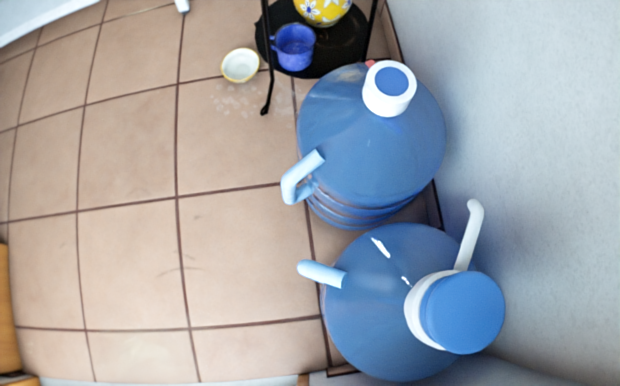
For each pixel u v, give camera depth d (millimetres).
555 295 473
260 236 924
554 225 467
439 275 405
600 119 349
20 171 868
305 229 941
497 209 626
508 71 519
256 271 903
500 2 491
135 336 820
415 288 418
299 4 813
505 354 634
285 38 851
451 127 769
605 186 358
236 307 876
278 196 953
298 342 873
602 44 318
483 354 724
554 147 445
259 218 935
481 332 344
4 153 869
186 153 951
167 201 915
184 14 1052
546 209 482
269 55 789
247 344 857
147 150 939
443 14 695
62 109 934
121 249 868
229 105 996
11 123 896
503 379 533
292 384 845
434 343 386
